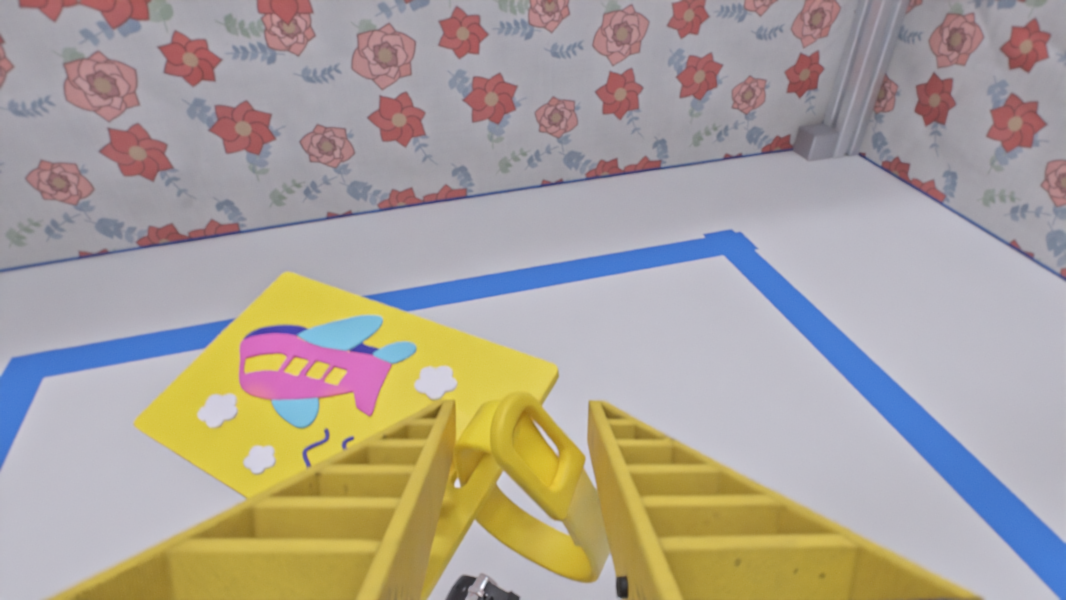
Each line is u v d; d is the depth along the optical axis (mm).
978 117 610
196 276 568
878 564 76
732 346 488
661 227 635
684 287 551
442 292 546
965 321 511
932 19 637
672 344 490
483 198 687
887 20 675
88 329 507
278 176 605
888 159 733
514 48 599
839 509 369
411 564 84
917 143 688
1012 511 365
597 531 138
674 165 748
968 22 598
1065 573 333
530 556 174
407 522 82
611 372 465
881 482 384
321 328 183
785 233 625
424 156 640
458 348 170
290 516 87
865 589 77
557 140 677
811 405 437
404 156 633
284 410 164
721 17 645
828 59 719
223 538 82
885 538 353
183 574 74
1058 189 547
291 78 552
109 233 587
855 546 78
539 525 180
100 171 549
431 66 585
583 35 612
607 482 108
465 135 640
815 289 548
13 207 544
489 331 503
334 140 600
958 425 420
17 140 512
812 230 630
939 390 447
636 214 657
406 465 102
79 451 405
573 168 706
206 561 74
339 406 163
